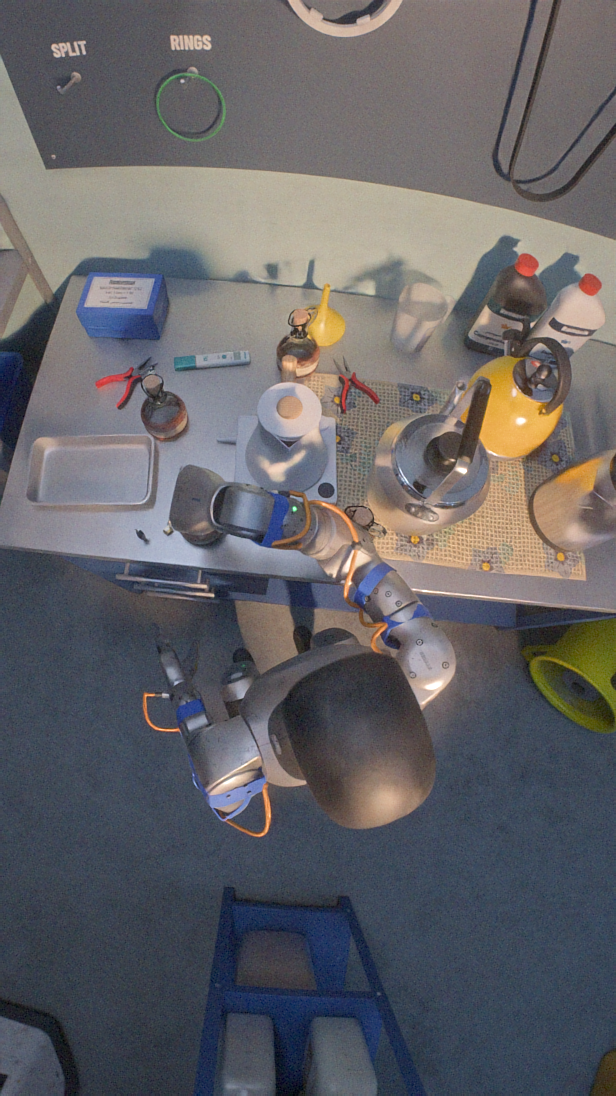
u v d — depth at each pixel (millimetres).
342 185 677
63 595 1634
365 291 917
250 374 862
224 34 438
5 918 1368
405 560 788
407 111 521
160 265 894
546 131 503
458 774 1531
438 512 669
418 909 1422
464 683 1602
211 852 1455
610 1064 1201
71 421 832
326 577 779
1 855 1421
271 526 478
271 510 473
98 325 837
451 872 1453
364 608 592
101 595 1638
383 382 863
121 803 1482
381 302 912
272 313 897
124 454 815
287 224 771
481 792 1517
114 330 835
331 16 406
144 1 393
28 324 1103
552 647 1436
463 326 906
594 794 1516
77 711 1546
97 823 1463
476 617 1495
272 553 786
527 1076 1250
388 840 1477
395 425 710
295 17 412
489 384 562
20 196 716
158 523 792
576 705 1472
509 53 410
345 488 812
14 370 1149
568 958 1371
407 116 529
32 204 736
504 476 828
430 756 321
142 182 696
